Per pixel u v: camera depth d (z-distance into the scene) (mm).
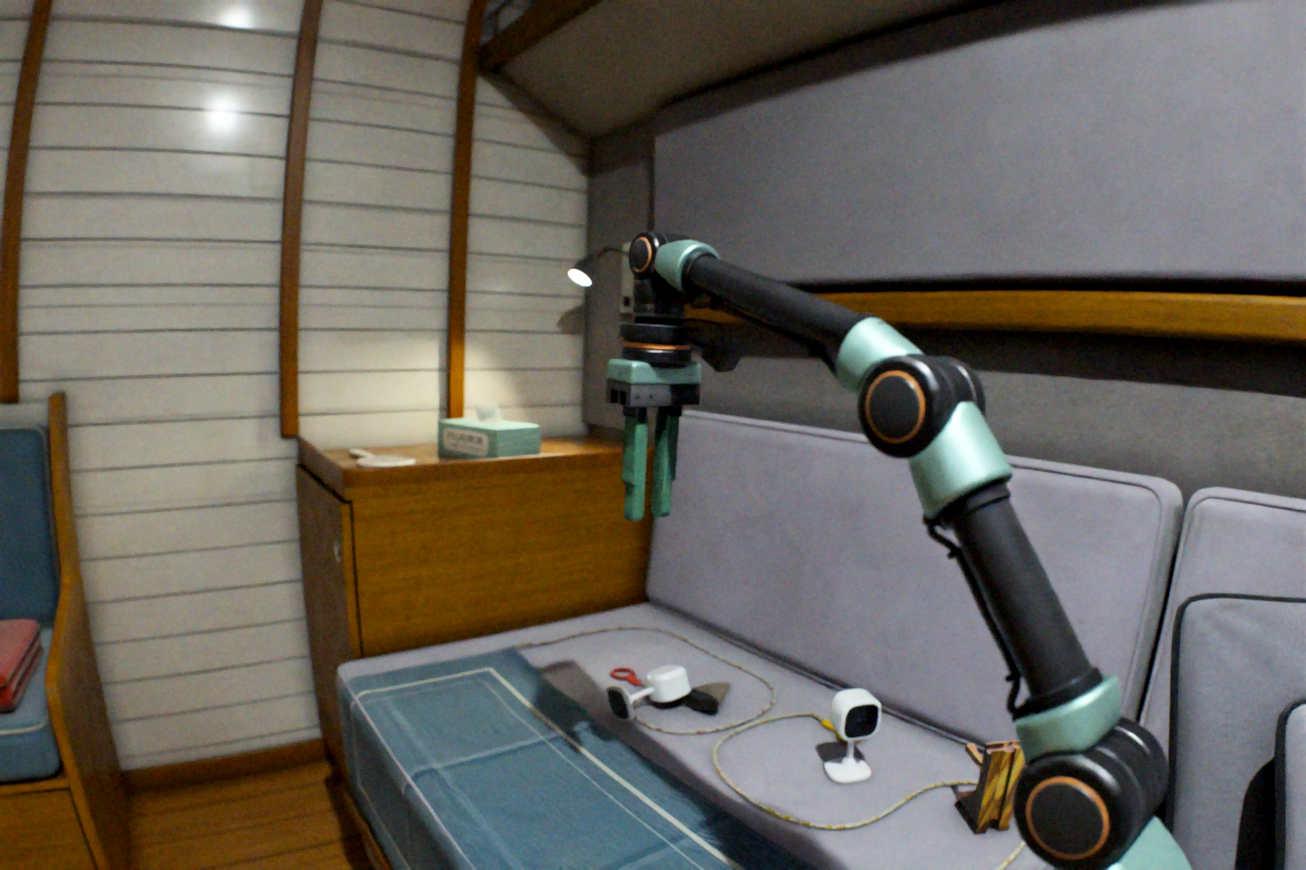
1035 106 895
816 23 1148
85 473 1229
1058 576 863
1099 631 811
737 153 1372
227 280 1376
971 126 978
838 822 784
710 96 1424
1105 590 811
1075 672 364
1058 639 372
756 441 1309
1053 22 855
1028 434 997
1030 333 986
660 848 736
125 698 1298
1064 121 866
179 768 1365
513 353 1813
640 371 645
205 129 1297
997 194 960
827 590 1158
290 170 1408
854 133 1150
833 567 1152
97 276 1205
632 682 1145
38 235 1115
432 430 1705
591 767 898
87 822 835
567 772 882
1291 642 492
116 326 1243
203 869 1120
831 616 1147
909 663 1025
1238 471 761
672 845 742
